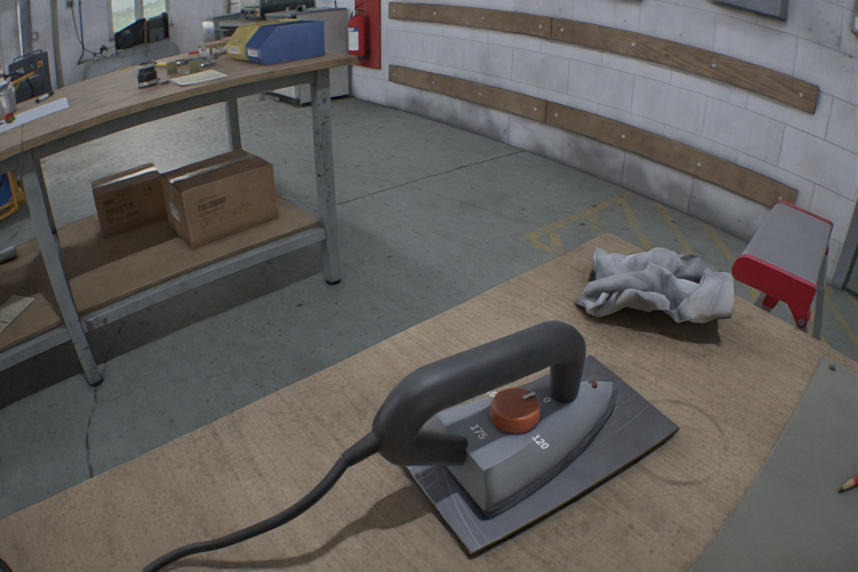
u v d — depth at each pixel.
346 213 2.680
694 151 2.582
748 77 2.172
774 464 0.331
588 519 0.312
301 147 3.576
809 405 0.378
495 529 0.299
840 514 0.282
